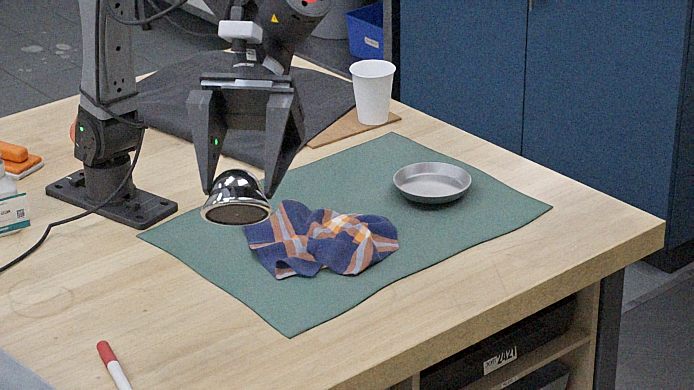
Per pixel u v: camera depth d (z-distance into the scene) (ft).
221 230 6.015
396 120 7.003
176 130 6.857
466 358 5.775
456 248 5.830
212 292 5.571
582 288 5.797
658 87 10.346
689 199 10.797
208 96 4.736
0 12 16.891
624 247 5.892
